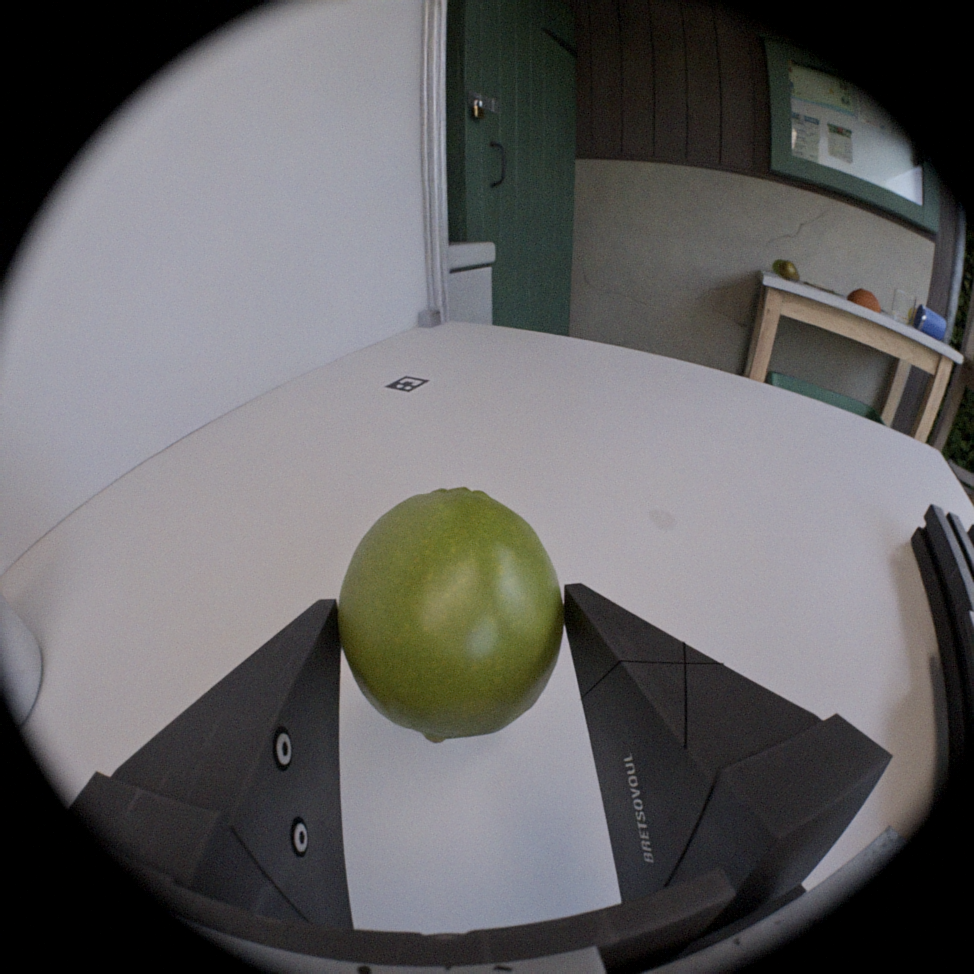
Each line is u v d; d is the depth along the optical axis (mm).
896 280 914
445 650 82
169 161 229
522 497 288
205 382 383
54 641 152
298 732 63
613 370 499
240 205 331
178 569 223
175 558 230
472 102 751
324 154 387
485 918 90
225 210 318
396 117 445
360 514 273
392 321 623
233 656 177
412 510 104
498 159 939
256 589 215
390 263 571
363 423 383
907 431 1147
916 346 748
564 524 265
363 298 553
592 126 1238
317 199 415
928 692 129
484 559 92
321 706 78
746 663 175
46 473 230
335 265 486
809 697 152
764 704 54
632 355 555
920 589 192
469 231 968
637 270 1519
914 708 126
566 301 1618
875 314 771
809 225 1032
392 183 504
